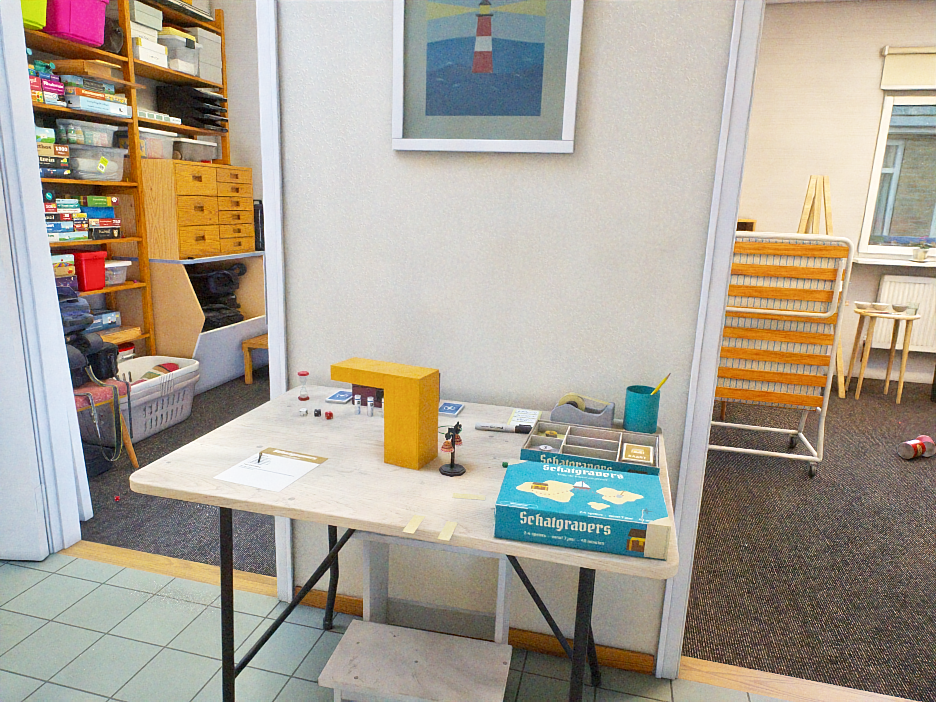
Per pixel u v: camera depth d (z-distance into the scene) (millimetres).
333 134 1678
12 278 2006
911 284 4835
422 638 1514
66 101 3172
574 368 1651
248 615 1963
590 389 1652
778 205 5036
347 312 1778
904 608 2118
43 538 2201
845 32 4684
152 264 3784
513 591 1835
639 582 1732
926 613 2095
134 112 3571
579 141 1530
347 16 1604
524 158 1570
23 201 2009
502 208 1610
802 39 4760
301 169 1722
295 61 1662
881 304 4594
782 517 2723
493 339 1689
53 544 2251
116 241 3532
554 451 1300
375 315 1759
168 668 1732
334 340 1806
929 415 4218
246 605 2010
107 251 3802
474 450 1384
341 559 1960
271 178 1736
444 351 1731
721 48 1414
